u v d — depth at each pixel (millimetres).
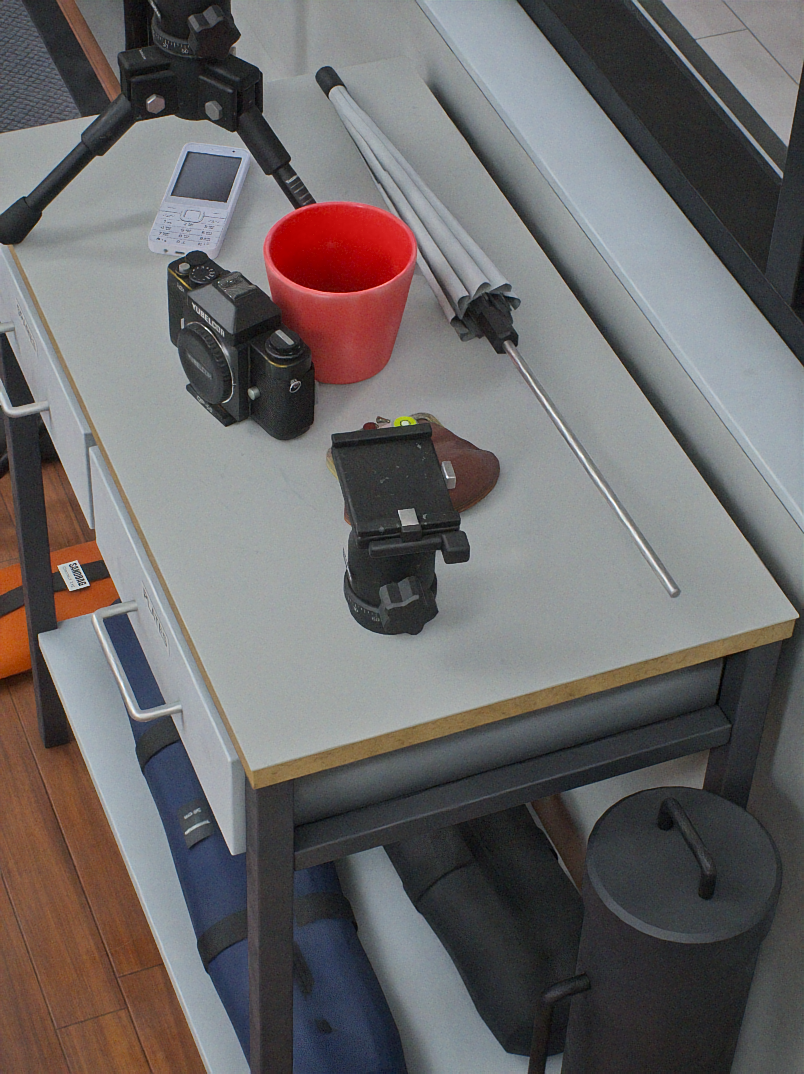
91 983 2192
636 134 1844
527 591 1565
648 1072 1624
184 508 1610
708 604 1563
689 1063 1618
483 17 1980
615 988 1579
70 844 2305
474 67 1927
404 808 1566
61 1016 2165
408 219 1797
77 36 3307
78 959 2210
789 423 1630
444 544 1437
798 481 1589
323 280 1735
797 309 1674
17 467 2120
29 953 2213
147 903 2052
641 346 1745
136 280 1783
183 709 1588
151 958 2214
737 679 1603
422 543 1440
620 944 1538
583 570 1581
